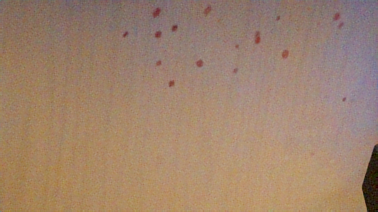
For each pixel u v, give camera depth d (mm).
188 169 223
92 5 203
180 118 219
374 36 234
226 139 225
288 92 228
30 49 200
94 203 216
